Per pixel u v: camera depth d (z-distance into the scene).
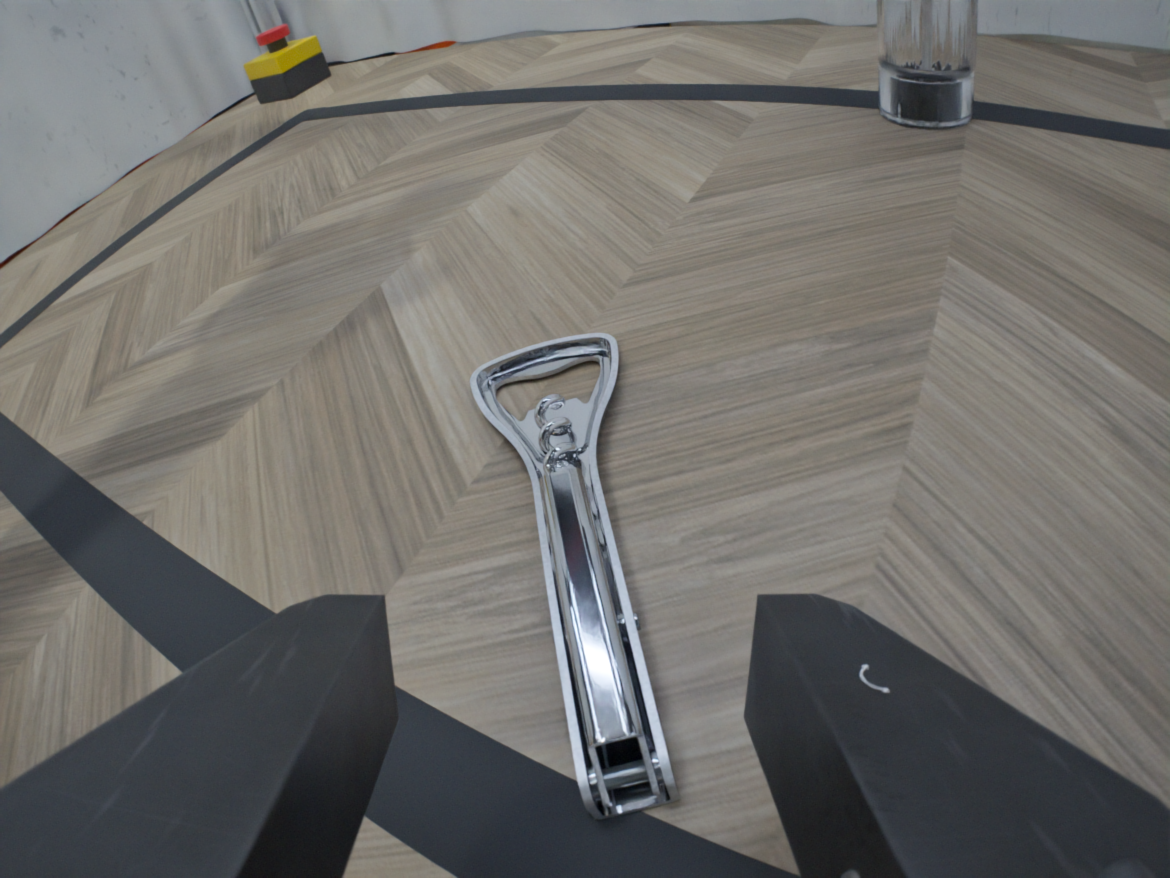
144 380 0.316
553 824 0.138
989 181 0.286
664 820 0.134
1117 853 0.050
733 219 0.299
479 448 0.228
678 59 0.492
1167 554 0.144
